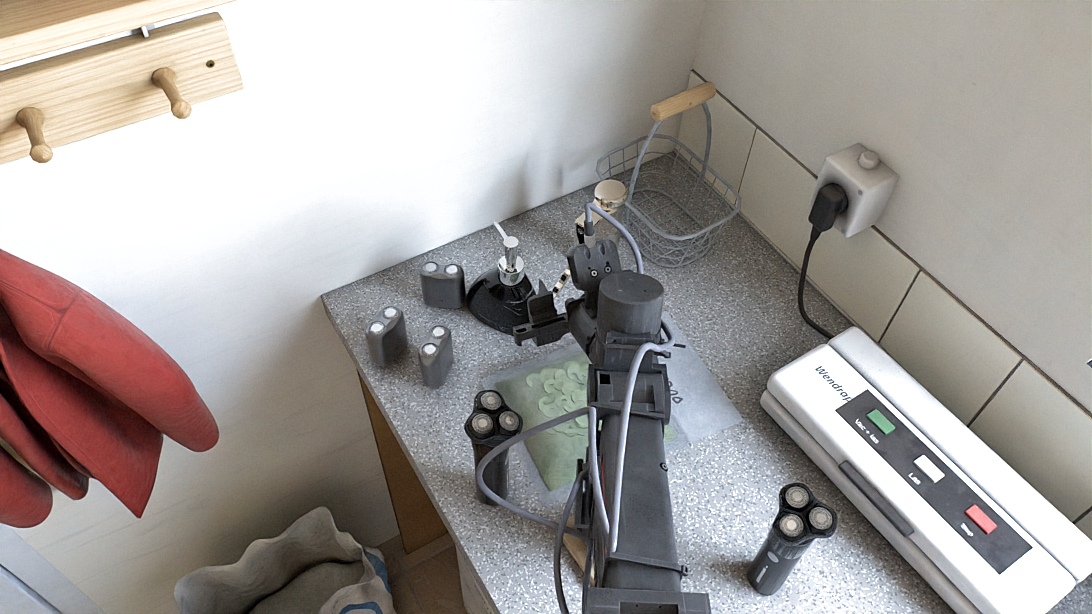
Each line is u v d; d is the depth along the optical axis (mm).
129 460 1032
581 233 1080
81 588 1334
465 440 1017
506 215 1250
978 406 1007
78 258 913
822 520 777
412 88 993
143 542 1336
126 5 563
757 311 1153
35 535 1188
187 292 1027
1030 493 912
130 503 1043
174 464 1242
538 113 1135
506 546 935
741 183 1238
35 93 749
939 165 924
